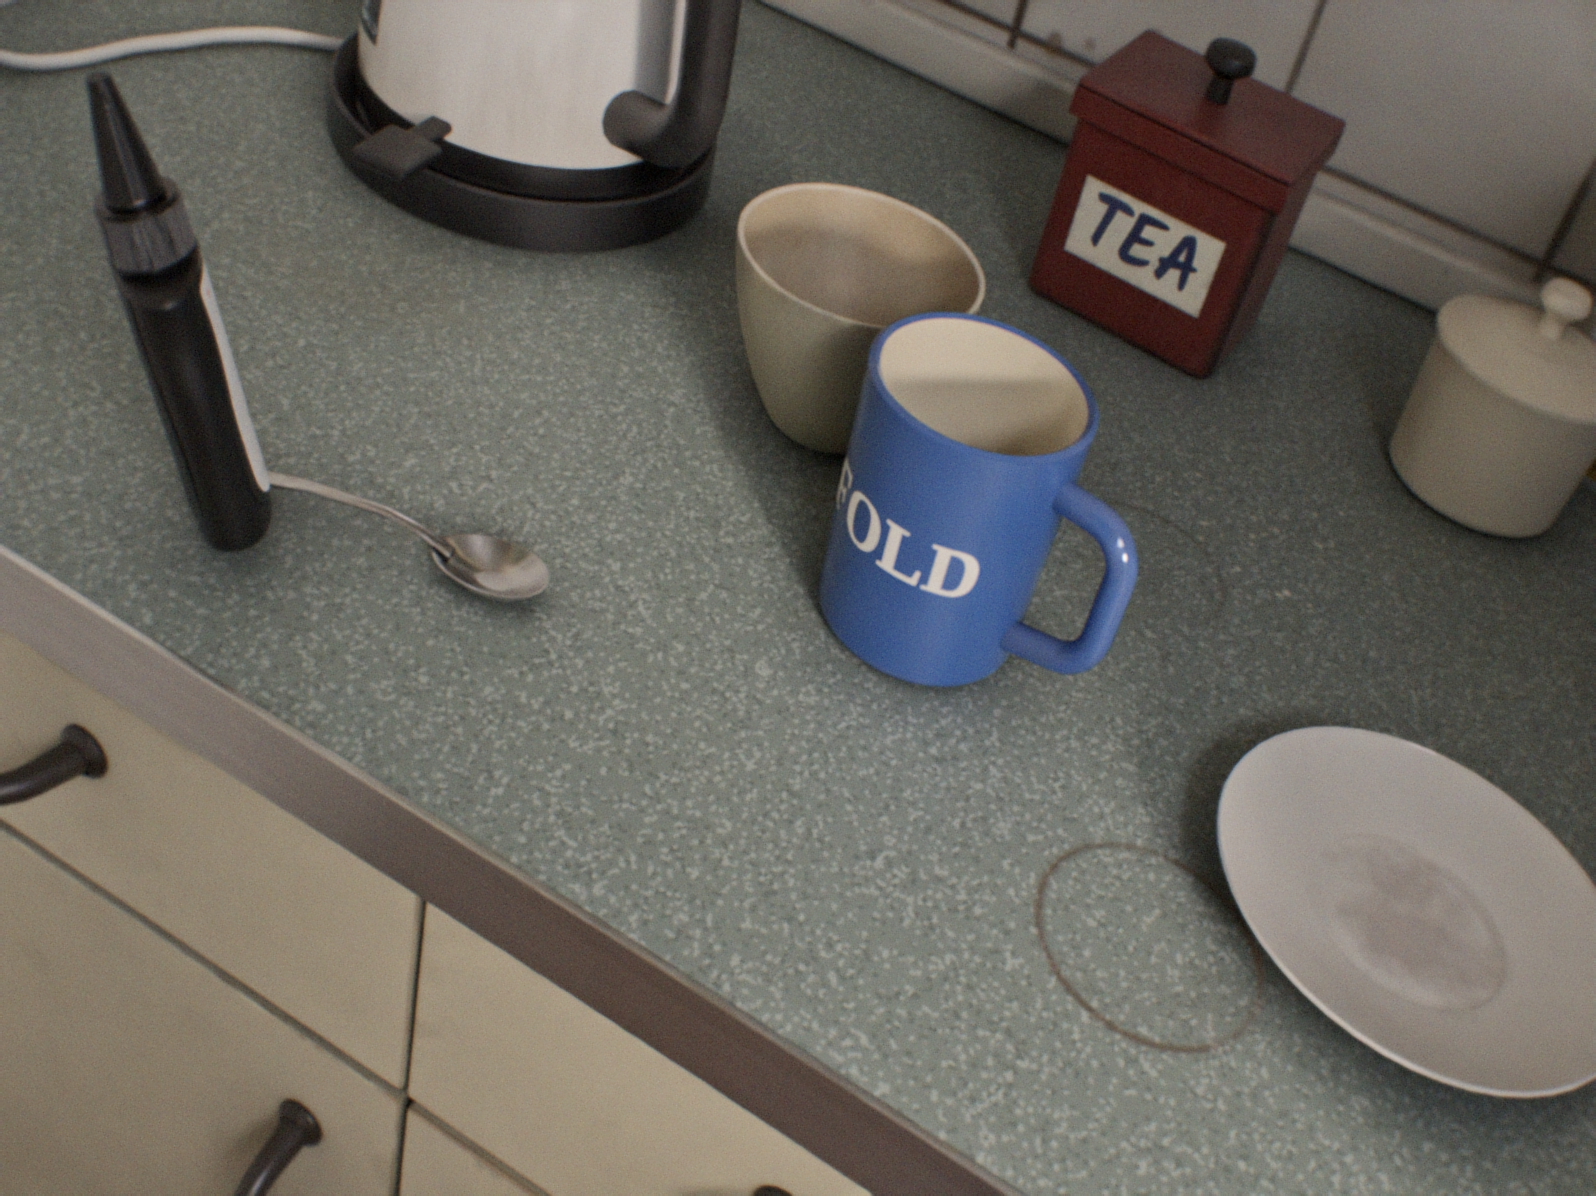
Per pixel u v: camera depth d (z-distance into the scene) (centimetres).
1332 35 84.6
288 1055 64.3
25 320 60.8
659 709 53.6
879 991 47.5
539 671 53.7
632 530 59.9
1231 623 63.9
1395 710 62.3
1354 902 53.7
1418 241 85.9
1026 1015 48.1
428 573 55.8
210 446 50.4
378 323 65.6
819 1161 51.6
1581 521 75.2
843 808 52.3
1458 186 85.2
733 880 49.2
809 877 49.9
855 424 54.8
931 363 57.6
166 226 47.7
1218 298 74.3
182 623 51.8
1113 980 49.8
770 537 61.4
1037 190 87.5
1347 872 54.7
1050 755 56.2
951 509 52.3
